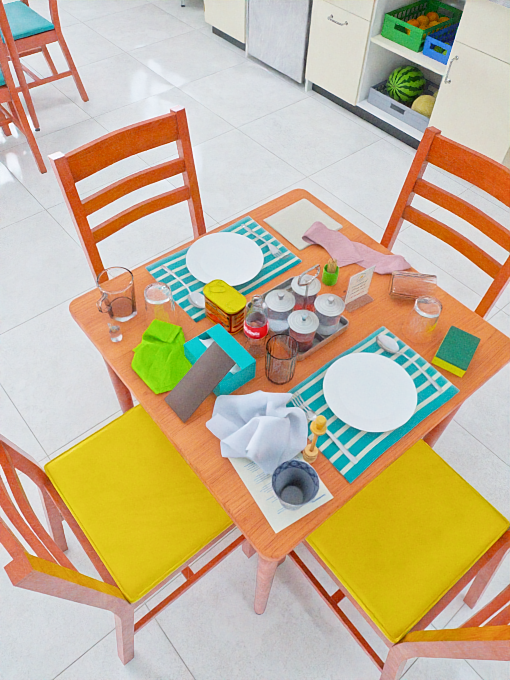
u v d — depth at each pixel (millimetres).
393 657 1145
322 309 1143
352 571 1177
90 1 4140
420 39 2657
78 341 2113
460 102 2583
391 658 1159
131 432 1368
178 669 1442
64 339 2117
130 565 1170
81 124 3072
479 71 2436
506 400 1997
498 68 2364
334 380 1108
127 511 1242
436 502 1273
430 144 1474
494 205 2714
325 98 3326
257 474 994
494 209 2694
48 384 1987
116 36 3779
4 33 2597
